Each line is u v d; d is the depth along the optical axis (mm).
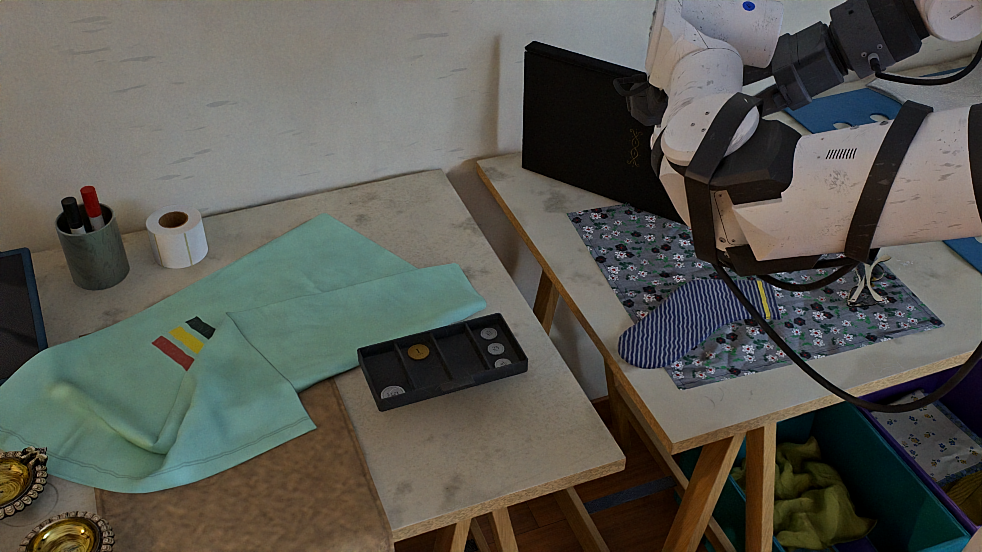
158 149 1500
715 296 1425
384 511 1140
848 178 715
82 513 1110
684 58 939
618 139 1546
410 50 1555
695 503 1453
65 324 1387
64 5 1333
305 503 1149
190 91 1465
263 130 1544
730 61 928
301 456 1203
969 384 2130
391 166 1668
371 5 1489
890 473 1904
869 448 1949
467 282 1454
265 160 1576
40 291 1440
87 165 1474
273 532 1119
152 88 1442
